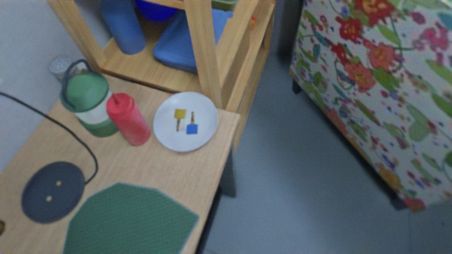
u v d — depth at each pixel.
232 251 1.287
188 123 0.730
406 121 1.010
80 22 0.749
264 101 1.733
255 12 1.512
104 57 0.876
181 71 0.857
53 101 0.798
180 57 0.809
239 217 1.367
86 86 0.618
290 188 1.438
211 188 0.643
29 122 0.738
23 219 0.614
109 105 0.589
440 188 1.018
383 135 1.149
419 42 0.835
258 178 1.470
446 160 0.936
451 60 0.777
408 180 1.141
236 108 1.181
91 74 0.645
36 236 0.594
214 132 0.702
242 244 1.302
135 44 0.869
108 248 0.551
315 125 1.634
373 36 0.973
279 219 1.358
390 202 1.391
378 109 1.108
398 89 0.979
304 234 1.320
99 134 0.700
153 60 0.884
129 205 0.595
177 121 0.731
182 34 0.862
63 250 0.551
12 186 0.654
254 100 1.738
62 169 0.665
